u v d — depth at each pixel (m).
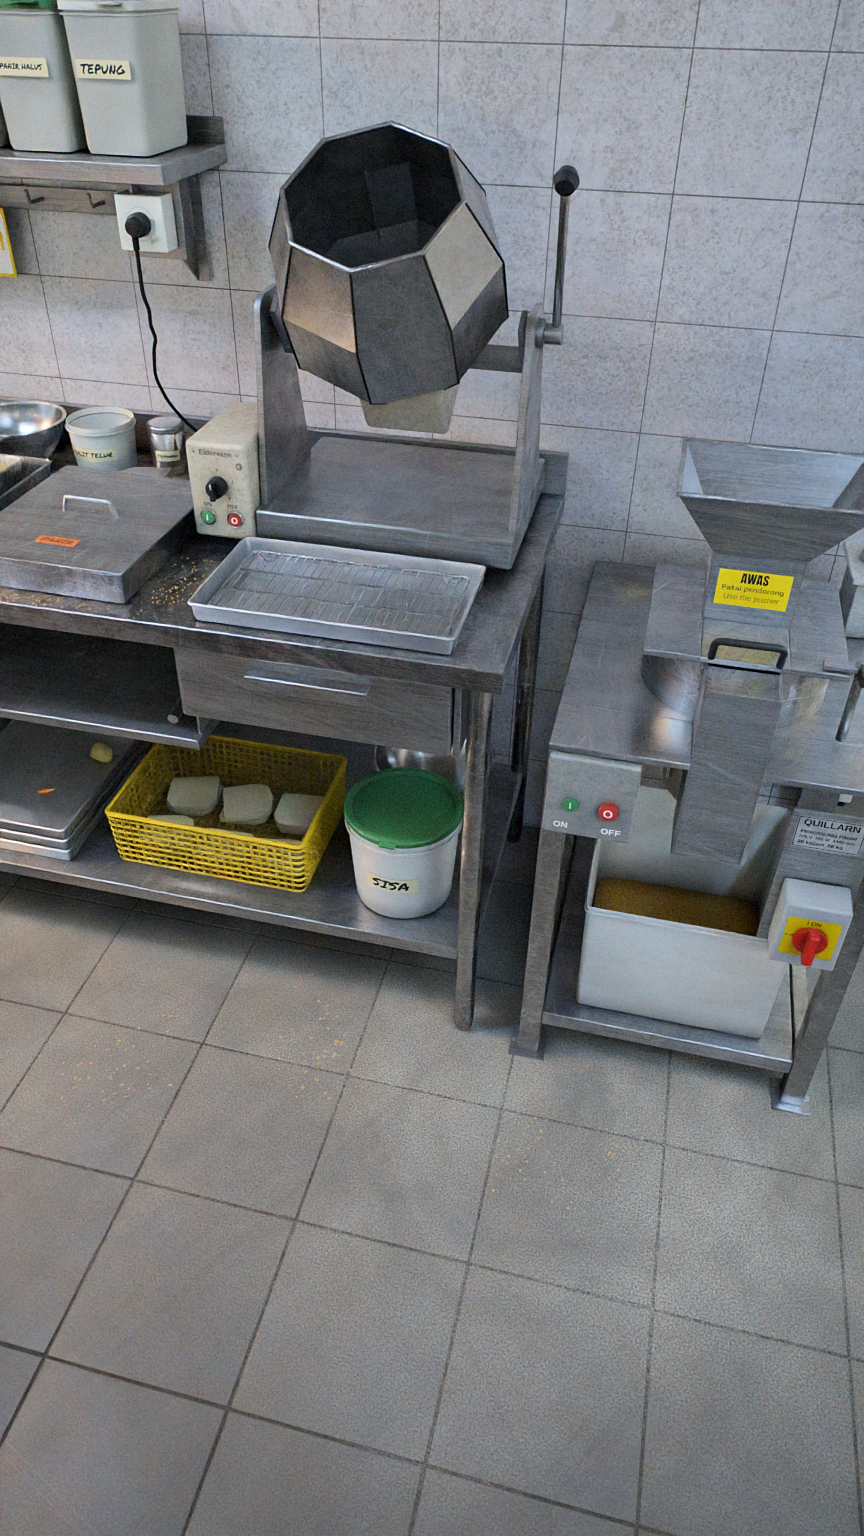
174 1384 1.573
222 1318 1.650
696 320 1.825
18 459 1.930
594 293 1.840
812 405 1.861
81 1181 1.832
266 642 1.600
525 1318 1.654
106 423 2.141
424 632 1.574
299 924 2.046
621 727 1.643
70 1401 1.553
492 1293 1.685
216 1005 2.142
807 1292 1.691
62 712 1.889
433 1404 1.555
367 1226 1.772
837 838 1.582
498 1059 2.044
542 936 1.860
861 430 1.866
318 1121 1.931
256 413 1.841
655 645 1.605
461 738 1.671
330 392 2.063
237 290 1.989
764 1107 1.964
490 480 1.905
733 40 1.583
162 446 2.060
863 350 1.790
